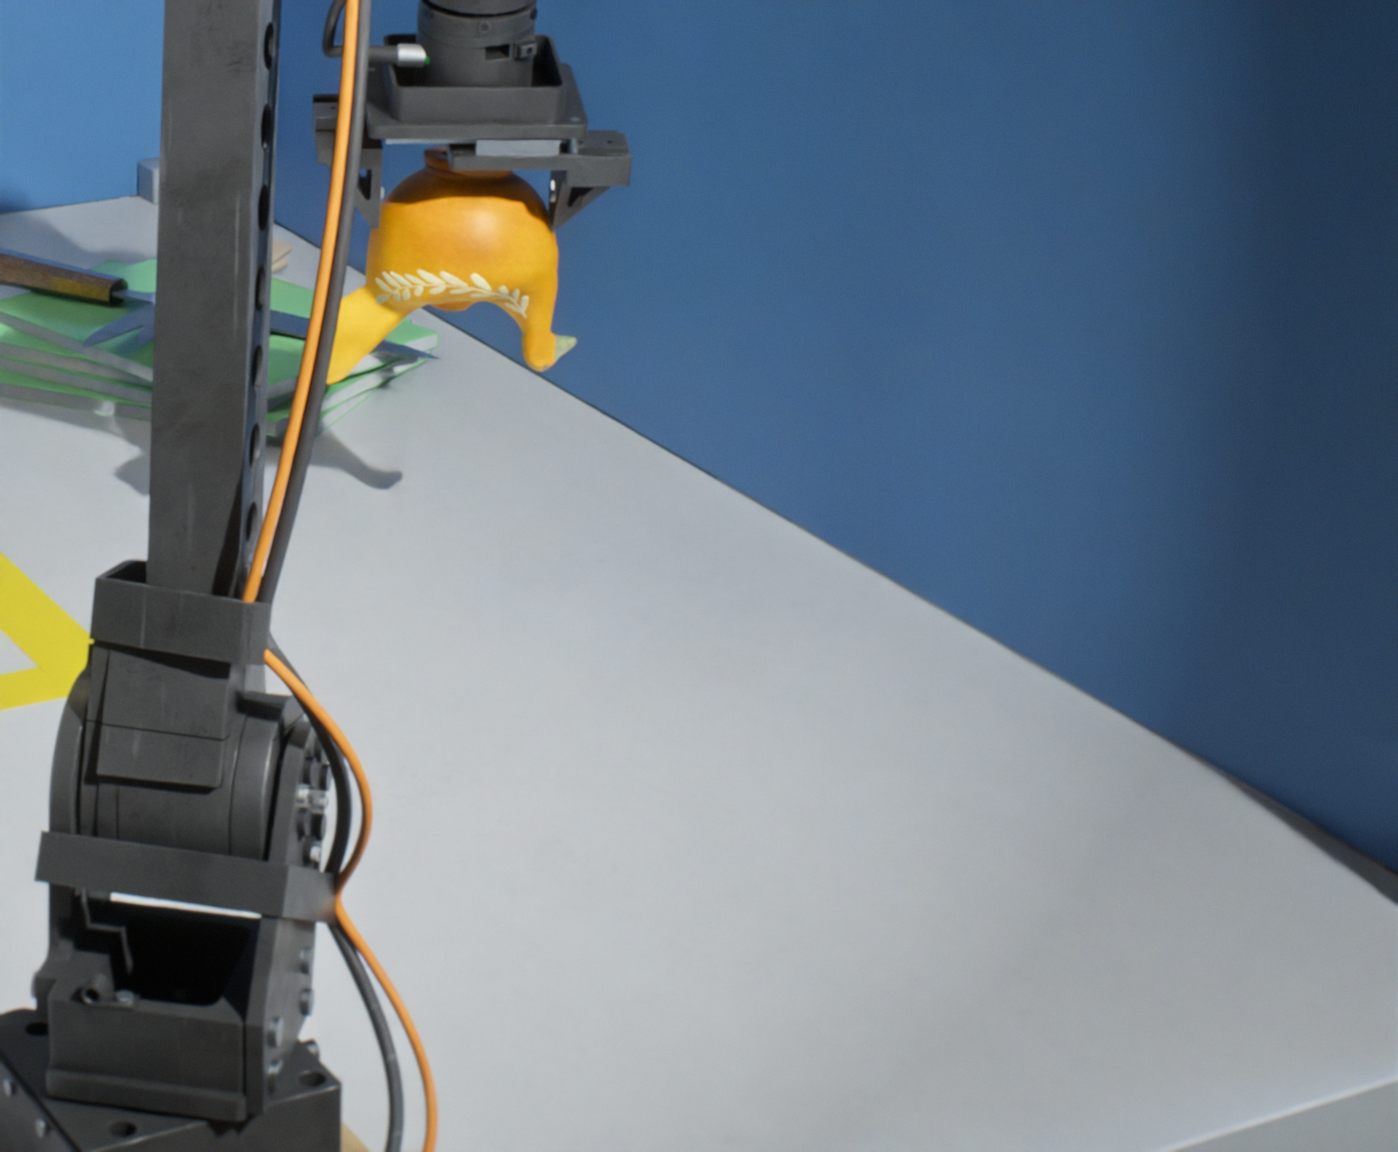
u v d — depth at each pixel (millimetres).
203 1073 1091
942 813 1477
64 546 1780
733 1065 1278
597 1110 1249
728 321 1836
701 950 1363
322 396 1085
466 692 1601
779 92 1762
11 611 1697
